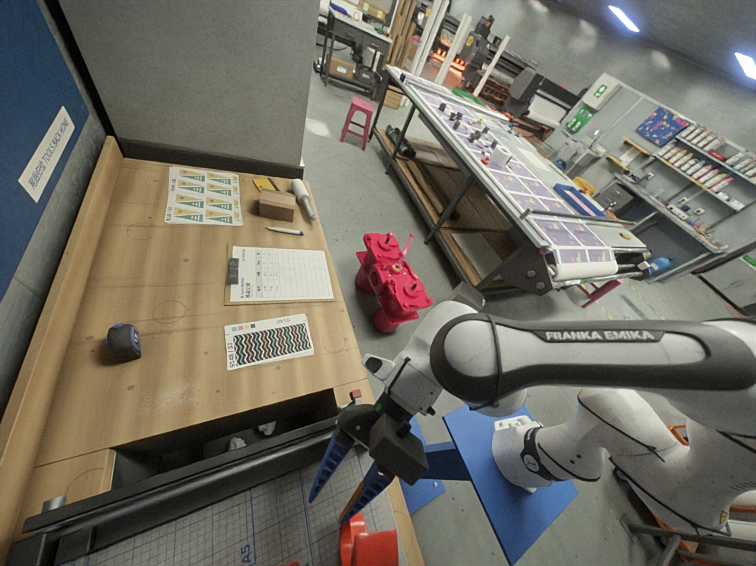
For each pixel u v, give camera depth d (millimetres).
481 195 3421
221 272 731
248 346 639
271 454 490
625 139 4795
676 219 4021
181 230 764
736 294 5322
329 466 358
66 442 442
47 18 600
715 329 208
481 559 1264
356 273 2080
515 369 235
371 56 5664
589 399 519
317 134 3227
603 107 5227
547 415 1937
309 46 799
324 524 459
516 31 9414
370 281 1700
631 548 1570
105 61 692
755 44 3796
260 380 606
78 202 657
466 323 274
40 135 524
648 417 464
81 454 440
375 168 3255
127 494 370
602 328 231
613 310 3338
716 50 4731
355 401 549
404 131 2867
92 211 641
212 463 420
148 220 744
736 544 1263
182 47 716
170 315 618
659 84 6387
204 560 387
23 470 396
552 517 676
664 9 4411
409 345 397
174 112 828
